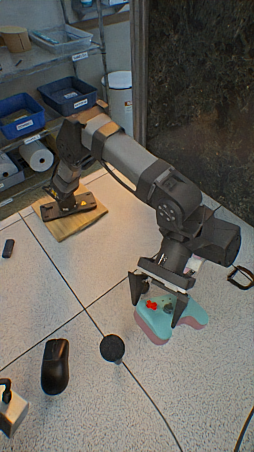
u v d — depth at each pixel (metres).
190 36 0.608
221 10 0.529
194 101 0.714
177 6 0.598
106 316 0.632
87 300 0.660
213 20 0.548
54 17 1.561
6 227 0.824
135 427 0.488
